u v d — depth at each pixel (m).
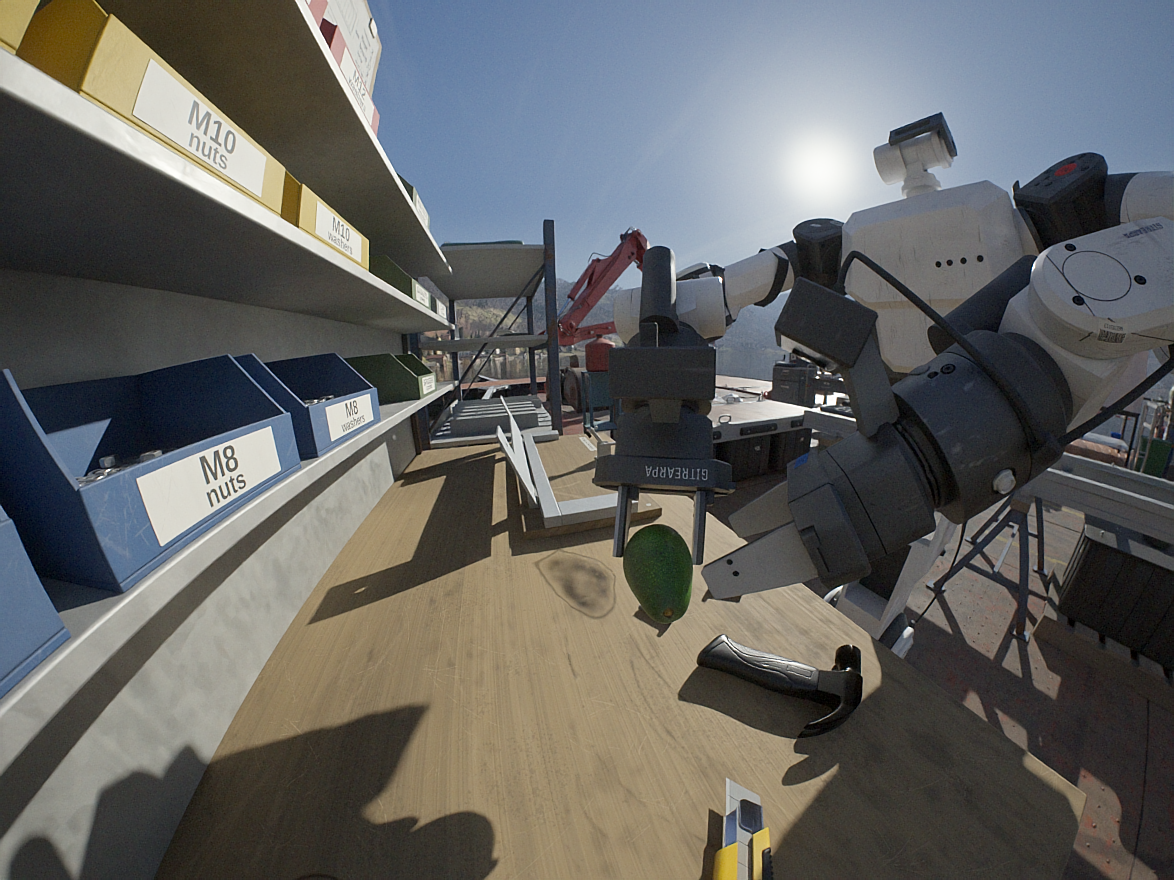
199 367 0.136
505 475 0.803
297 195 0.157
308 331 0.399
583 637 0.311
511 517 0.587
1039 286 0.065
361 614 0.312
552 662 0.277
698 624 0.318
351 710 0.188
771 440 2.709
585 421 3.320
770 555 0.143
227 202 0.089
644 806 0.137
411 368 0.643
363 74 0.374
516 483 0.750
